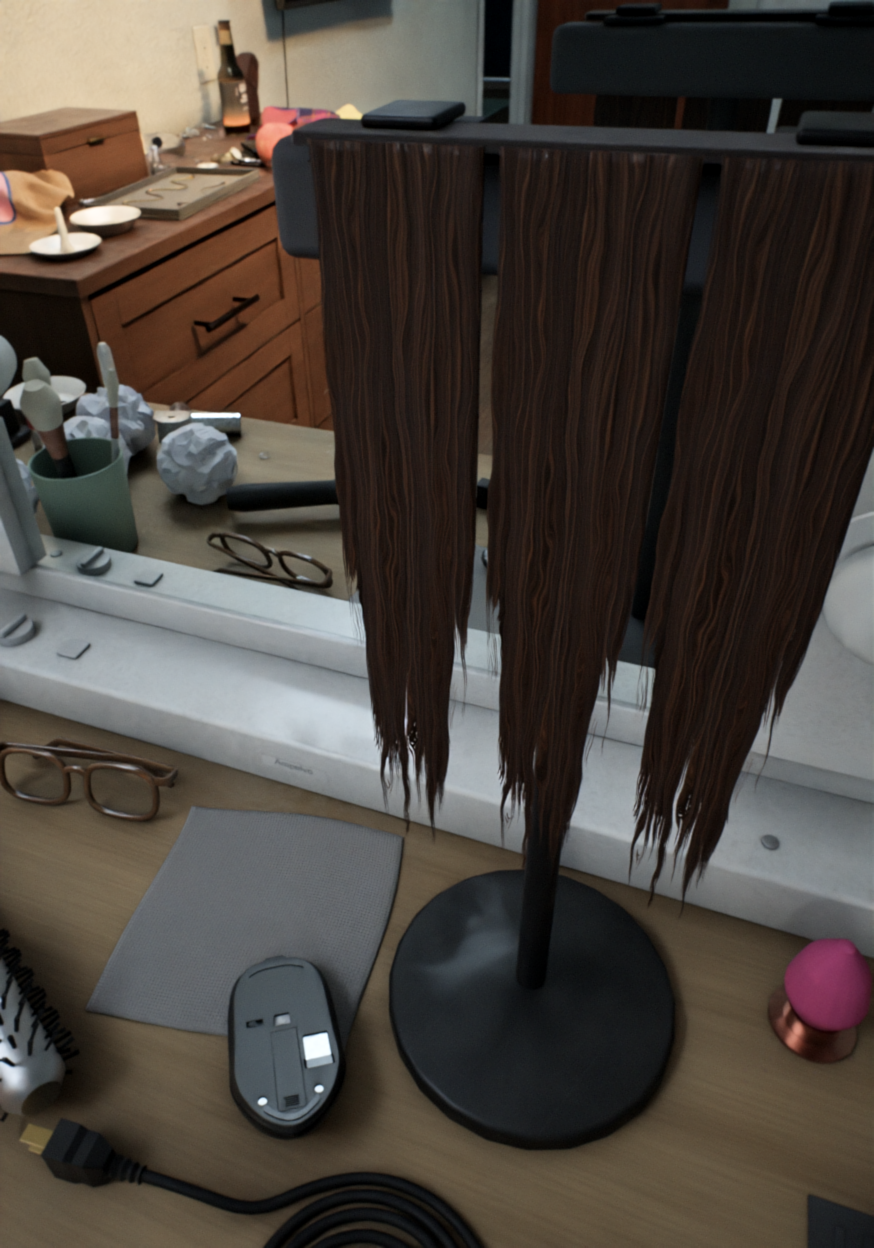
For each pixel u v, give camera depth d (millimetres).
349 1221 407
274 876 560
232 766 630
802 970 447
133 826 596
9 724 677
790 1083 453
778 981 496
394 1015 475
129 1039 481
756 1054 465
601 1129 429
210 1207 417
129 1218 414
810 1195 411
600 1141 434
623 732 575
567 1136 426
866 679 474
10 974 468
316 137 241
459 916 516
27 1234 410
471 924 510
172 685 639
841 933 500
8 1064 426
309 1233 403
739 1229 403
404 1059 462
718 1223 405
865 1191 414
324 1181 419
